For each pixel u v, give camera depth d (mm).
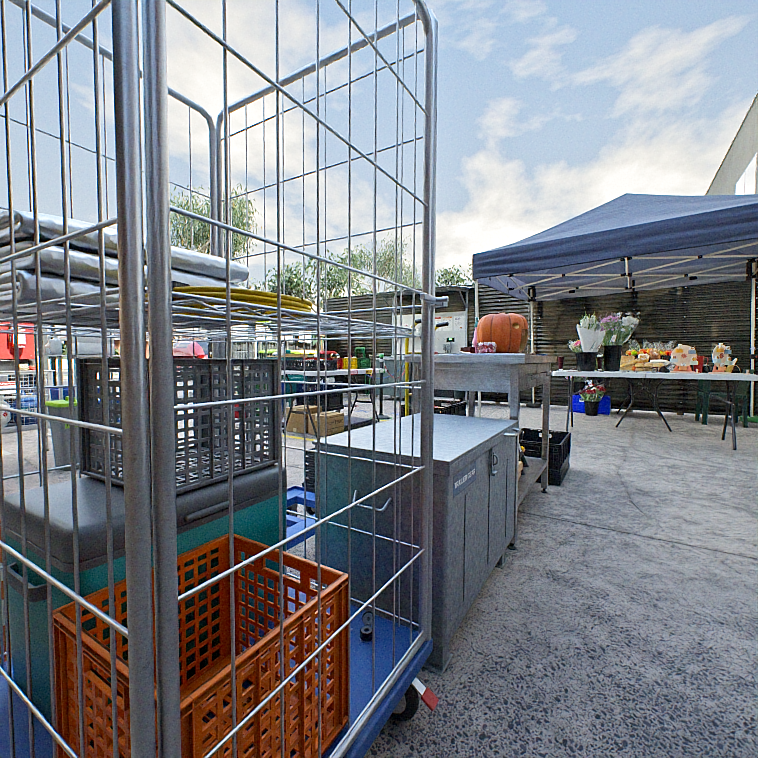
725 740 911
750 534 1990
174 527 400
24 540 535
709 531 2023
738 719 964
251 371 993
